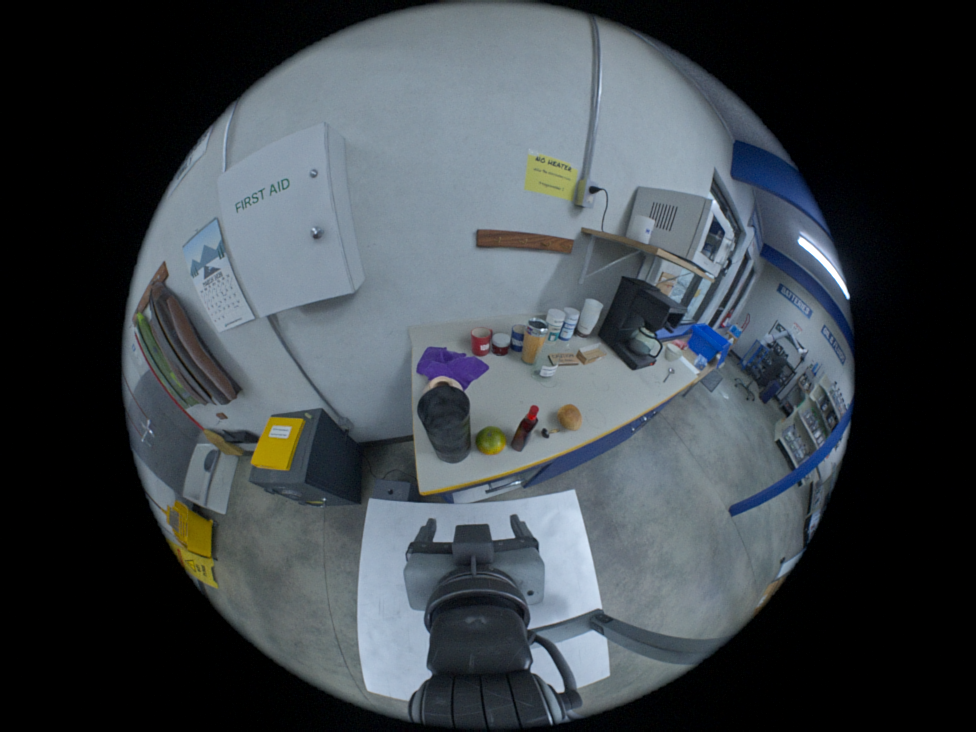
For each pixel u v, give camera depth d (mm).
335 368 732
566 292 838
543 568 96
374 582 237
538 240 612
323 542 681
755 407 1586
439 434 320
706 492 907
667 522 828
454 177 418
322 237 316
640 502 990
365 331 675
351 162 292
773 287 1466
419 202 444
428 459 442
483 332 759
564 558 312
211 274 234
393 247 512
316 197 249
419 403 342
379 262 528
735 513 615
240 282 332
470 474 423
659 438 1391
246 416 672
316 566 547
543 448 483
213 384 384
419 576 87
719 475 983
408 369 877
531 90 235
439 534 353
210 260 206
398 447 1290
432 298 681
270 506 700
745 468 927
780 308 1397
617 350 823
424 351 759
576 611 206
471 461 448
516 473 542
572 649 126
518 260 672
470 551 104
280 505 741
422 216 476
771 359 1736
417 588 82
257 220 201
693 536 677
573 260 727
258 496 706
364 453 1210
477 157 388
